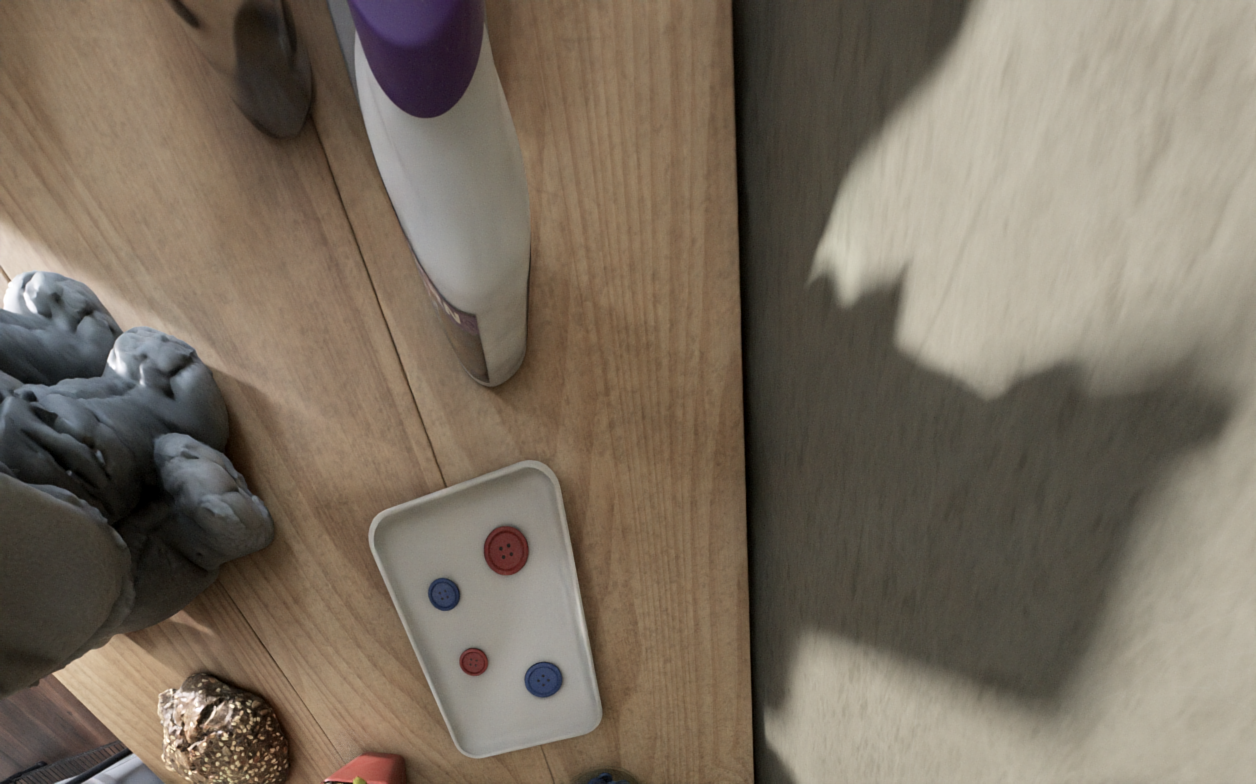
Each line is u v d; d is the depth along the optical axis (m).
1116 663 0.106
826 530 0.194
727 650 0.285
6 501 0.131
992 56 0.097
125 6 0.154
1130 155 0.082
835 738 0.234
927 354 0.129
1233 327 0.077
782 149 0.159
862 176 0.133
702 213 0.178
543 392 0.212
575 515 0.242
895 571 0.164
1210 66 0.072
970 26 0.099
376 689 0.308
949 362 0.124
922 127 0.114
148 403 0.185
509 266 0.121
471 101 0.090
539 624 0.274
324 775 0.354
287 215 0.181
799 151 0.152
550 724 0.316
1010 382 0.111
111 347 0.189
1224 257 0.076
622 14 0.152
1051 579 0.115
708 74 0.159
